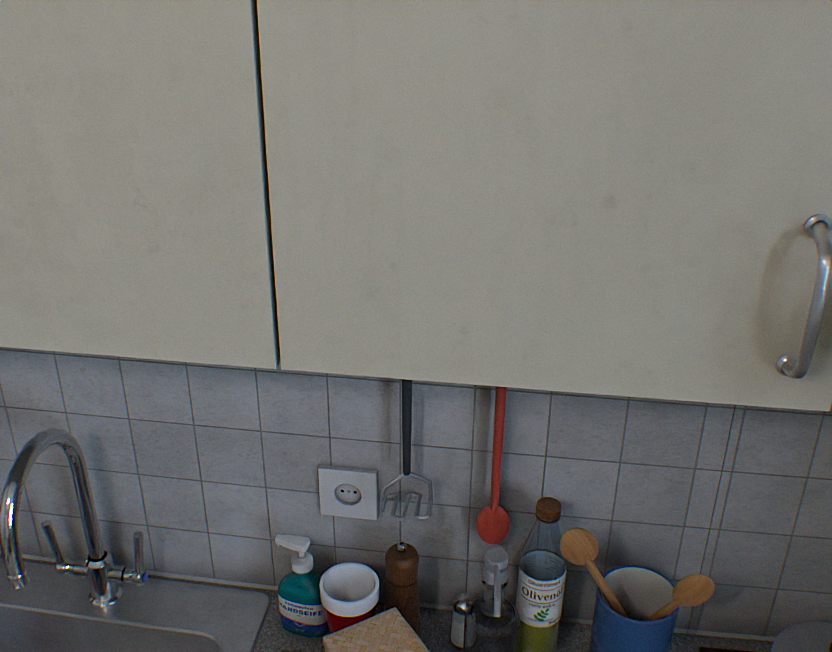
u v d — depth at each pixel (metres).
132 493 1.388
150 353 0.870
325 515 1.348
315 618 1.321
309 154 0.754
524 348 0.806
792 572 1.269
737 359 0.779
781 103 0.677
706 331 0.772
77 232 0.821
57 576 1.449
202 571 1.442
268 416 1.281
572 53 0.684
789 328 0.759
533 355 0.808
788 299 0.747
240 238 0.799
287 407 1.269
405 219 0.767
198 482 1.357
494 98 0.709
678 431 1.192
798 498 1.211
